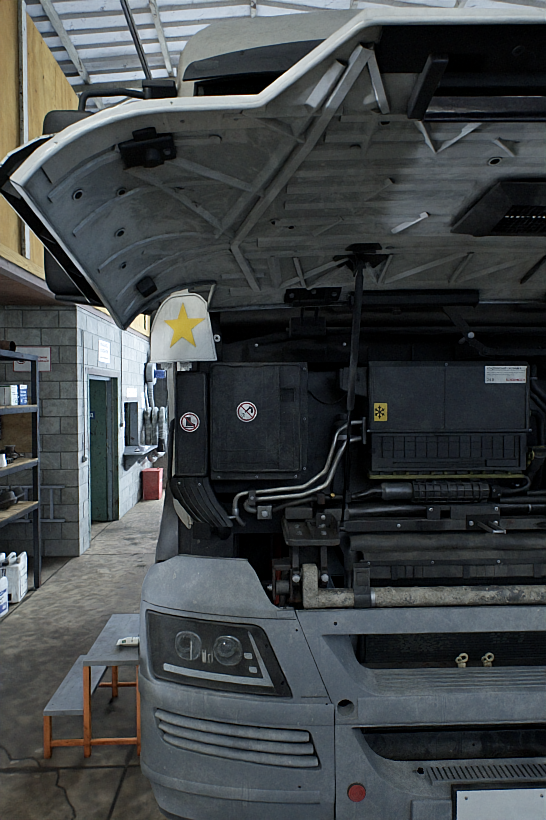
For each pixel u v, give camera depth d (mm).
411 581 1930
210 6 5812
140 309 1431
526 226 1210
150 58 6560
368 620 1652
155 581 1783
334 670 1648
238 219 1182
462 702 1657
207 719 1688
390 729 1902
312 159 982
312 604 1658
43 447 5784
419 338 1859
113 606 4462
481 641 1905
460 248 1362
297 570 1667
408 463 1787
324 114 860
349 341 1864
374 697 1653
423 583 1932
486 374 1813
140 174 967
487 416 1818
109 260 1159
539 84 791
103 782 2436
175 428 1770
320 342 1873
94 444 7429
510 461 1809
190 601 1705
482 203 1134
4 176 827
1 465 4247
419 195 1129
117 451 7499
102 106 7344
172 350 1667
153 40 6274
